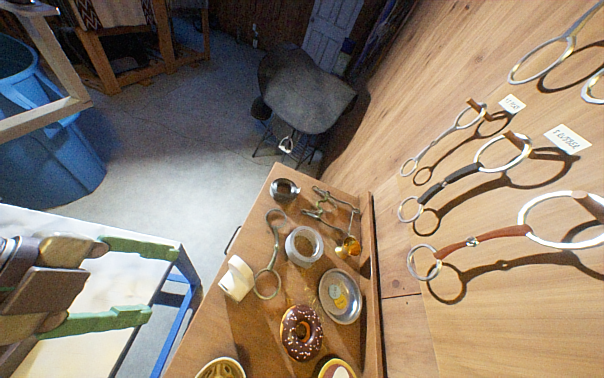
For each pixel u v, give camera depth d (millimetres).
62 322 168
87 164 1147
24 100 745
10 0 274
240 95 2668
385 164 739
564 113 266
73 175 1071
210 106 2270
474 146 379
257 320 406
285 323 391
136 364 850
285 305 442
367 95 1472
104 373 366
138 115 1801
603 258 190
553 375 189
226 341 369
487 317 254
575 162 236
